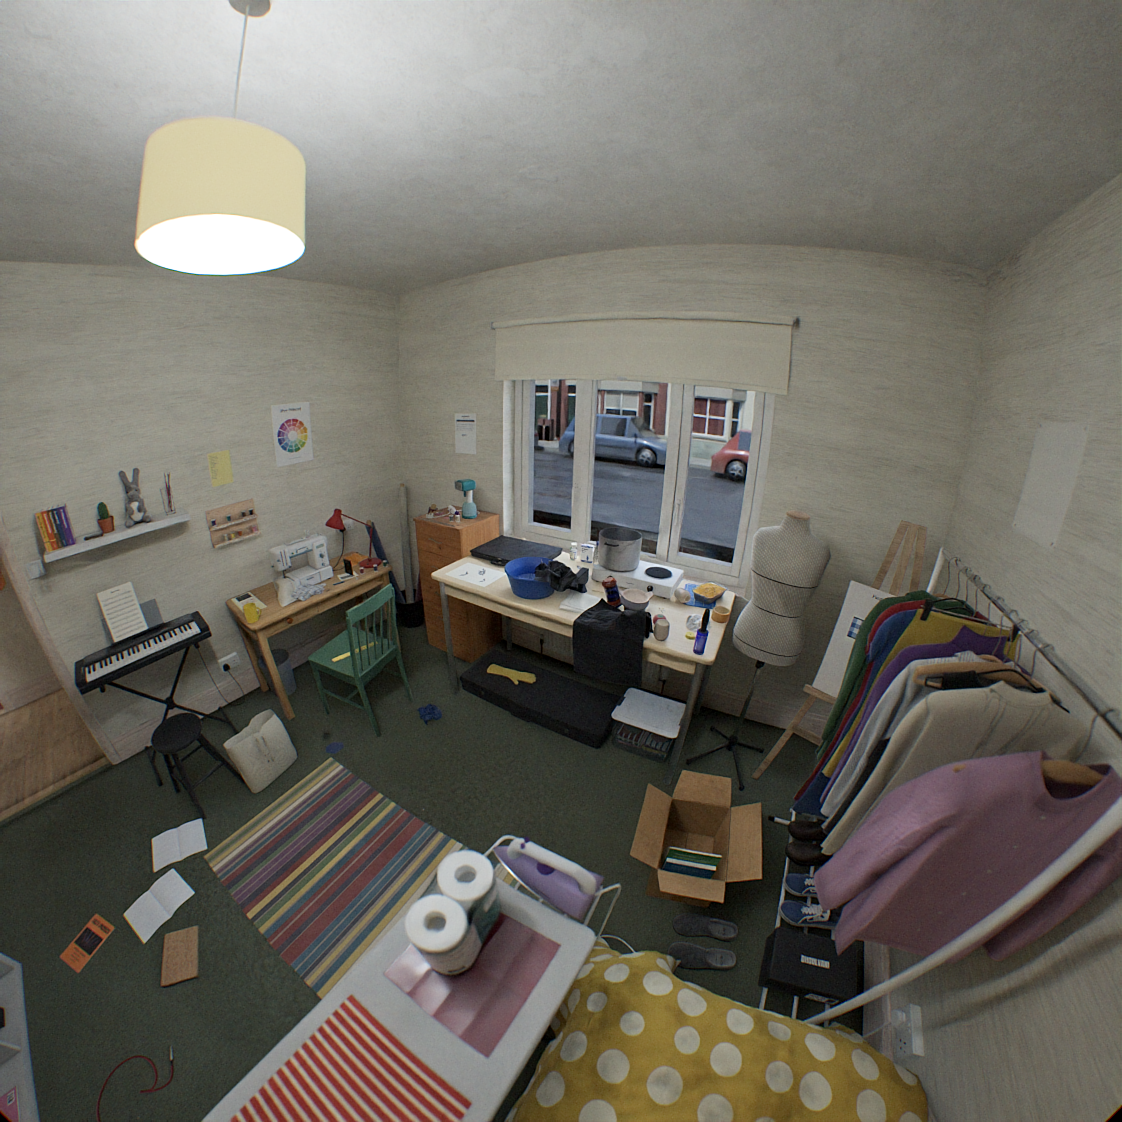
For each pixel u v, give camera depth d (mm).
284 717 2168
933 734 607
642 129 846
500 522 2945
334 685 2544
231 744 1529
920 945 487
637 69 598
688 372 1980
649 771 2024
